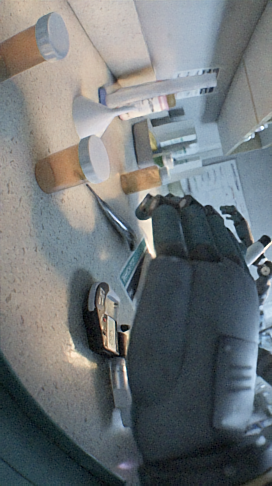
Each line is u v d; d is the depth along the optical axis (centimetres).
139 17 26.9
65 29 8.7
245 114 63.5
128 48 31.8
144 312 6.3
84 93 23.6
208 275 8.8
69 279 13.8
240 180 323.4
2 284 6.0
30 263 9.4
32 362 5.6
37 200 12.0
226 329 7.7
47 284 10.6
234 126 80.3
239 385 6.7
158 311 6.4
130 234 30.5
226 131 97.1
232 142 90.6
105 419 8.3
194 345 6.5
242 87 59.5
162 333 6.0
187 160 97.7
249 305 10.0
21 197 9.9
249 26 40.5
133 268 31.0
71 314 12.1
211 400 5.4
